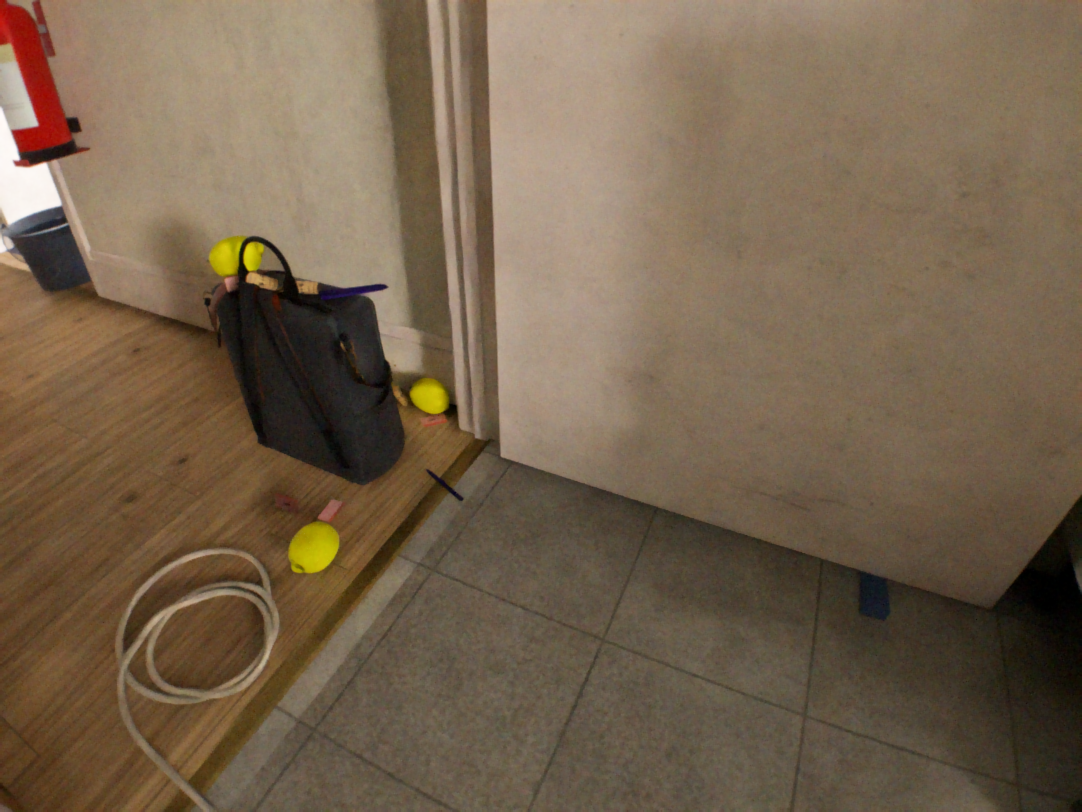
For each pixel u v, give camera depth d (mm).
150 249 1569
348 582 938
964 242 620
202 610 885
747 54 617
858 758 702
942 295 662
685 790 682
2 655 793
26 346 1560
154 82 1210
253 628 863
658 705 774
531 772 703
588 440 1050
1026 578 922
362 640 853
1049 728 707
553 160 789
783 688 788
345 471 1105
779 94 626
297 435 1116
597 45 680
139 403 1333
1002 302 633
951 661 806
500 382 1065
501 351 1023
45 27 1260
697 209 741
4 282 1947
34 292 1864
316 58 1008
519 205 850
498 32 721
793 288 742
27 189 2206
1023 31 488
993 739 705
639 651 842
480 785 690
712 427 918
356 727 746
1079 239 560
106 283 1754
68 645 818
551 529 1035
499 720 758
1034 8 473
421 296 1219
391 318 1294
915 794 658
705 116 674
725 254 758
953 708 747
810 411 827
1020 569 804
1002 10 487
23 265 2074
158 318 1685
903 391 748
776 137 652
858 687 783
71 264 1835
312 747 721
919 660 812
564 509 1074
